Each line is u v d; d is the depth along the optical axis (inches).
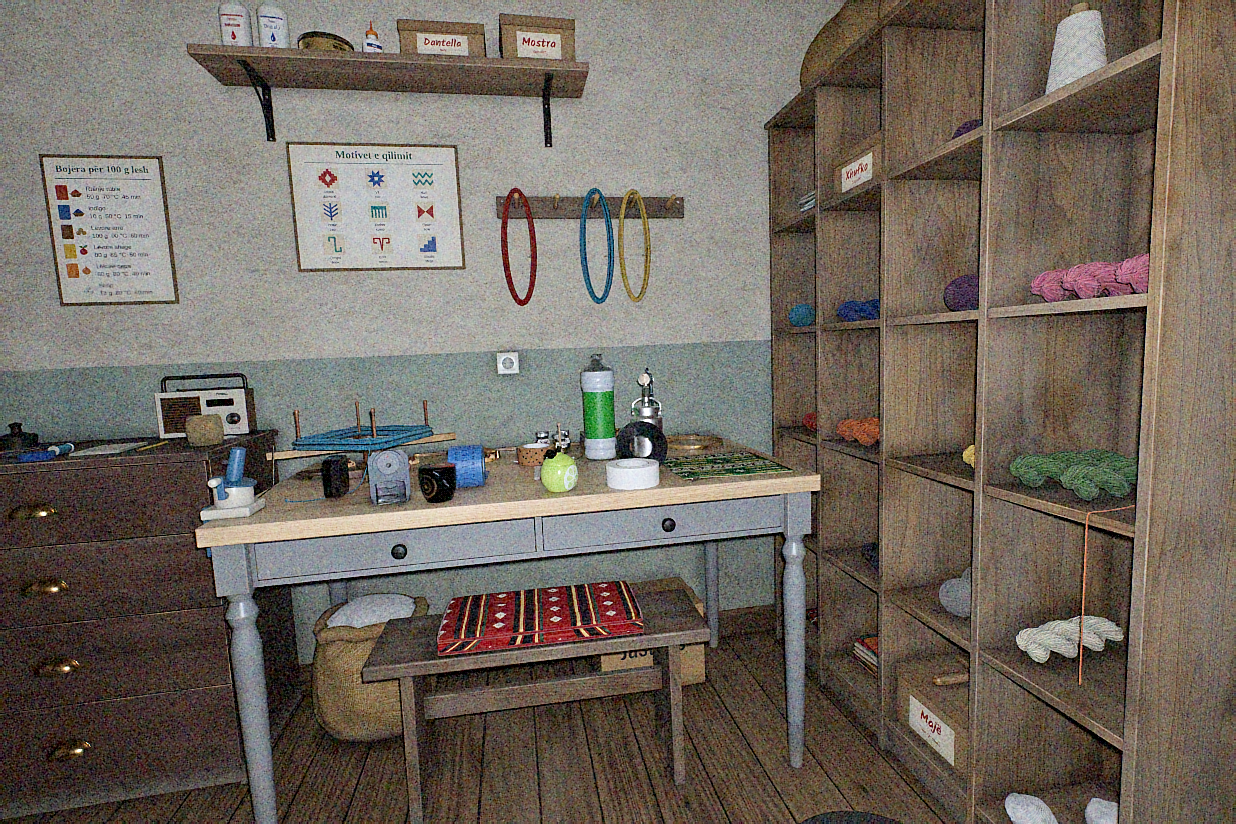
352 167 72.83
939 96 56.72
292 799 59.60
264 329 72.93
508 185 76.65
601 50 77.12
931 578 61.97
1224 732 37.63
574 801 57.66
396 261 74.86
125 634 57.73
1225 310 34.30
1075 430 48.35
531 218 74.62
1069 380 47.75
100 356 69.88
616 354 81.48
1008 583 48.61
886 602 61.24
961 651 63.61
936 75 56.45
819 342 70.54
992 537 47.87
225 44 65.05
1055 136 45.29
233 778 62.20
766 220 83.61
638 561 85.08
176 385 71.70
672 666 58.50
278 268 72.55
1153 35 44.77
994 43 43.57
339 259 73.59
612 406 69.26
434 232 75.36
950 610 54.31
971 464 50.70
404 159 73.85
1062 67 41.12
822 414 71.54
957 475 50.61
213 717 60.02
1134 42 45.77
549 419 80.67
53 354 68.97
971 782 50.25
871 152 60.29
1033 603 49.29
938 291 58.78
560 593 62.73
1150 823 37.21
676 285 82.07
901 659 62.28
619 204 78.94
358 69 67.02
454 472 52.54
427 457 75.98
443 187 75.03
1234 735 37.82
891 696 62.50
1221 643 36.82
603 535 54.63
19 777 57.23
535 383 79.85
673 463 64.41
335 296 74.05
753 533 57.54
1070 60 40.72
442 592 80.25
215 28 68.80
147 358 70.82
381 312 75.23
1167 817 37.43
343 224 73.28
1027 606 49.20
